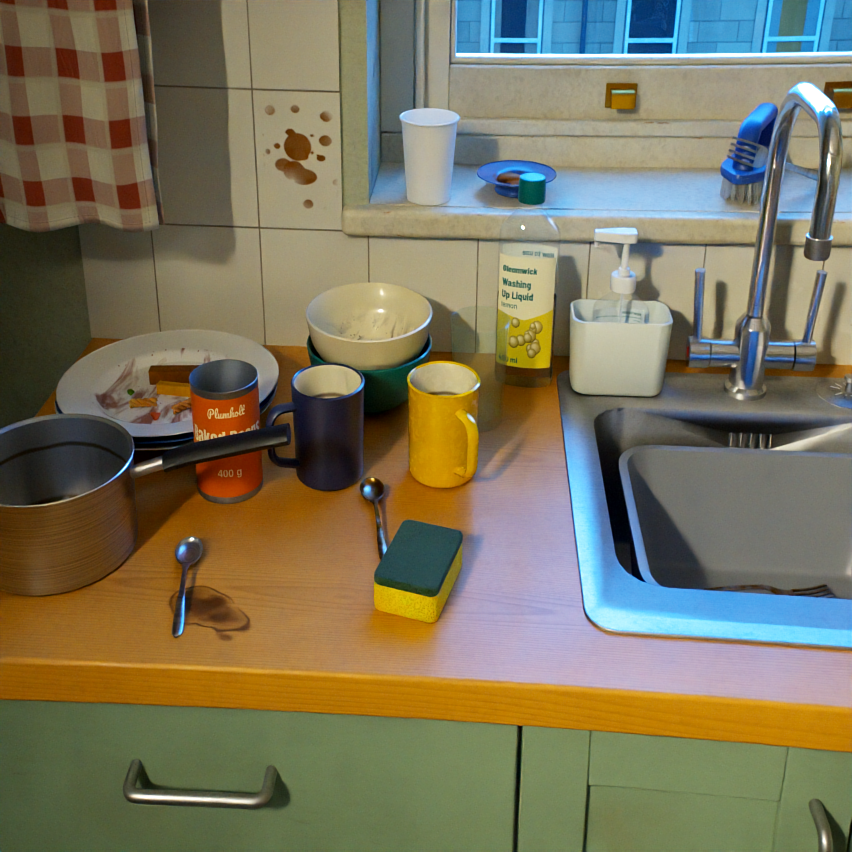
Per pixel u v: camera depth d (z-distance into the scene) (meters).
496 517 1.155
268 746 1.011
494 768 1.001
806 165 1.553
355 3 1.349
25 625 1.008
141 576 1.068
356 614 1.018
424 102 1.578
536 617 1.016
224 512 1.162
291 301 1.487
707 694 0.934
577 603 1.034
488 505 1.174
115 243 1.476
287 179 1.426
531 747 0.989
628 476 1.283
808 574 1.359
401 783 1.015
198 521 1.147
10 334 1.545
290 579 1.063
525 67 1.552
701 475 1.340
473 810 1.020
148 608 1.027
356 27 1.359
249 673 0.957
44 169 1.233
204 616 1.016
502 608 1.027
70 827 1.062
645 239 1.398
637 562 1.145
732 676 0.953
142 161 1.231
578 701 0.942
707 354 1.363
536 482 1.214
